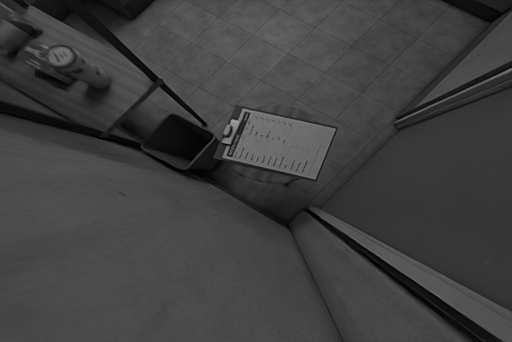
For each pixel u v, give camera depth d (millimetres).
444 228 323
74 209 204
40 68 488
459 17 921
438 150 518
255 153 422
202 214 402
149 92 532
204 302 181
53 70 486
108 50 534
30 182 207
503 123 409
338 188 896
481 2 859
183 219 328
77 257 153
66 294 124
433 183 431
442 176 426
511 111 419
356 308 265
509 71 469
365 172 809
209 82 950
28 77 539
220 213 479
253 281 262
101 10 995
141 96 523
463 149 443
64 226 176
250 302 217
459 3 907
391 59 922
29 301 111
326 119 917
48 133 363
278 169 418
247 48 953
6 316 100
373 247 353
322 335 232
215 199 589
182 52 965
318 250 474
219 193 711
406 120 826
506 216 264
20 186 193
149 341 125
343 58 931
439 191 398
